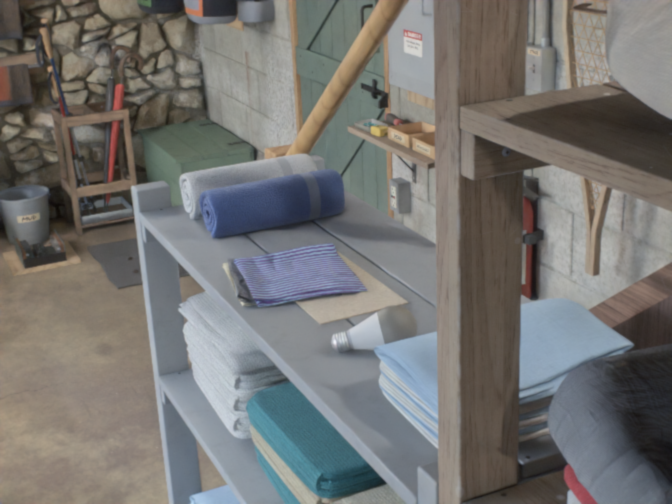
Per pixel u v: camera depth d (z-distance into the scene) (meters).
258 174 1.883
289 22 4.529
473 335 0.885
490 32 0.800
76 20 5.416
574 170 0.689
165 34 5.634
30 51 5.366
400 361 1.185
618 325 1.362
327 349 1.366
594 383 0.848
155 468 3.325
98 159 5.650
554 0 2.813
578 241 2.925
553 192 2.985
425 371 1.163
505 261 0.875
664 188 0.613
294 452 1.550
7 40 5.241
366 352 1.353
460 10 0.783
